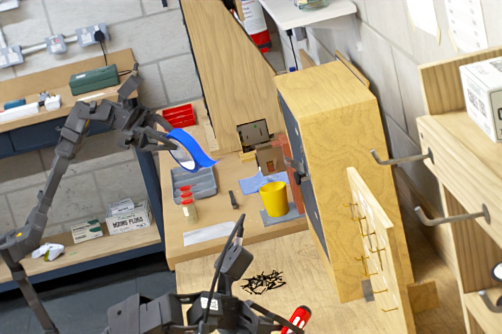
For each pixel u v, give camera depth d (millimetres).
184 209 2892
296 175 2266
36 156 5273
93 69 5013
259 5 5016
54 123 4764
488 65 1206
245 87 3406
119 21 5120
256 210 2892
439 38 1887
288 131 2458
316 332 2141
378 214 1787
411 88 2271
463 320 2042
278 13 2762
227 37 3354
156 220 4941
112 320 1552
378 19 2442
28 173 5294
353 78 2302
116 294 4936
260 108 3430
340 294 2230
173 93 5246
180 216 2991
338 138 2131
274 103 3430
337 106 2122
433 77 1269
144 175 4873
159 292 4841
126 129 2232
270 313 1556
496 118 1126
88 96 4808
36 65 5142
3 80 5145
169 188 3255
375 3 2427
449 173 1163
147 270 5127
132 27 5134
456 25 1745
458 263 1342
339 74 2364
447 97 1278
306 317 1621
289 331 1599
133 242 5012
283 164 2772
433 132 1204
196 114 4033
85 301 4944
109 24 5120
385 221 1751
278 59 5247
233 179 3190
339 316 2184
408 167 2549
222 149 3457
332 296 2280
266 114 3438
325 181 2155
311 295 2309
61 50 5092
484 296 831
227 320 1547
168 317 1494
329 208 2172
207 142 3635
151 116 2267
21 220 5359
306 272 2430
